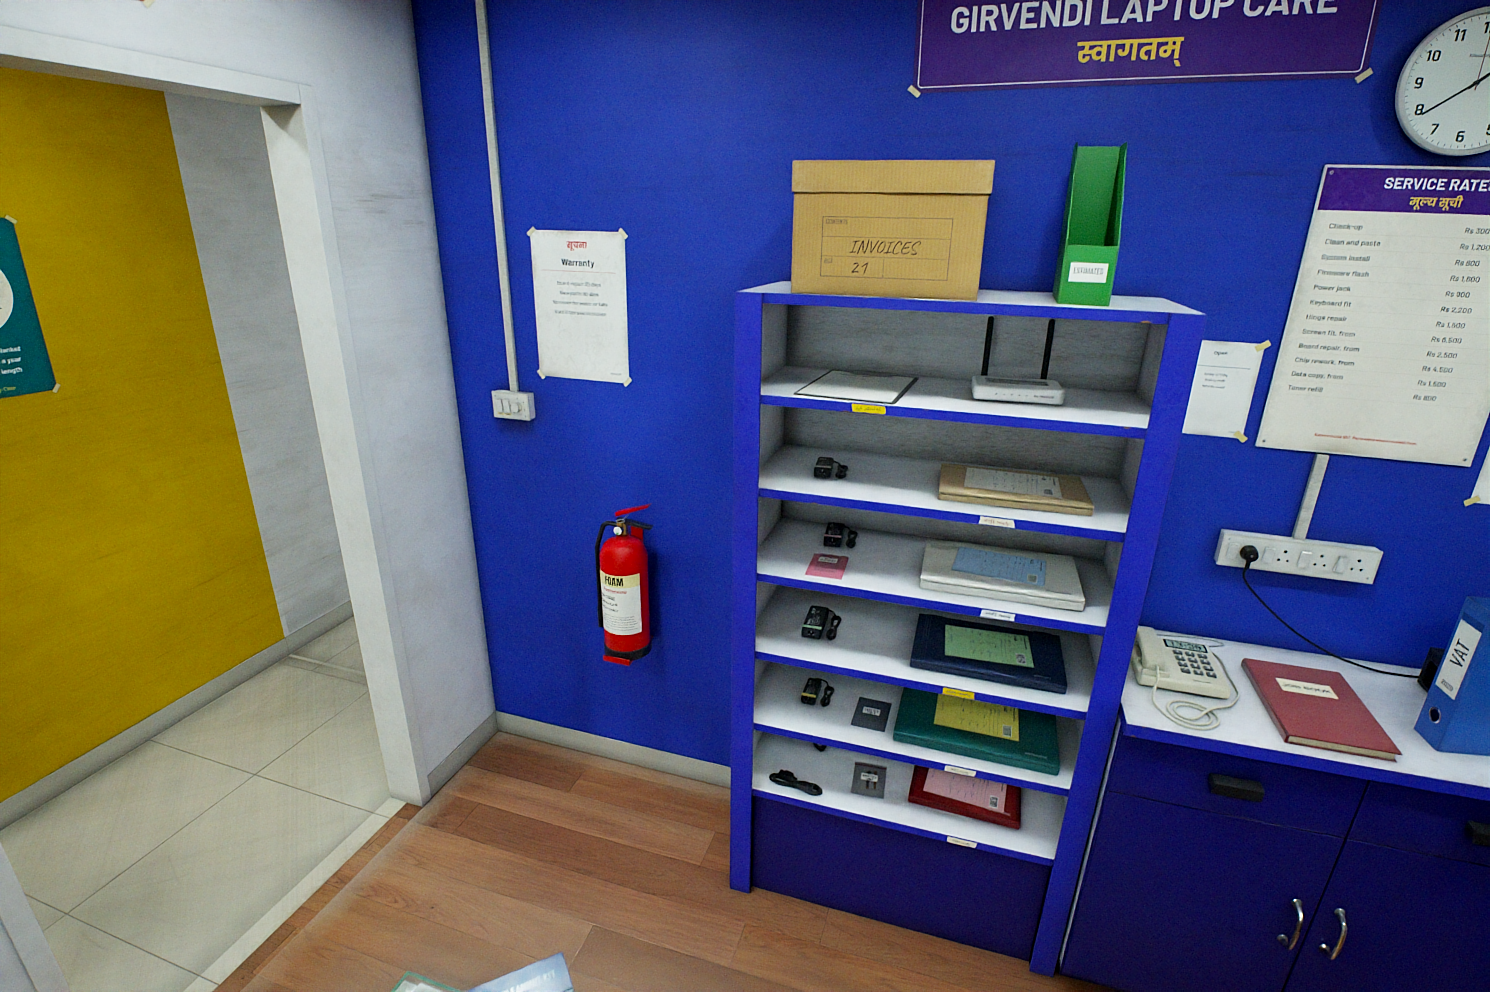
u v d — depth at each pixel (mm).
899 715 1888
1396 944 1505
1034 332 1729
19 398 2155
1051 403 1547
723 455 2096
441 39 1950
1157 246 1602
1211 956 1651
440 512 2312
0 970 1281
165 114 2448
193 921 1955
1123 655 1528
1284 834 1504
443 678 2419
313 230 1770
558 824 2326
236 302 2783
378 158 1908
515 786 2482
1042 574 1700
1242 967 1636
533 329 2153
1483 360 1478
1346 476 1631
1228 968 1648
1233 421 1667
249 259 2811
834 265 1483
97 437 2375
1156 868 1621
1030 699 1652
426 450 2218
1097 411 1509
